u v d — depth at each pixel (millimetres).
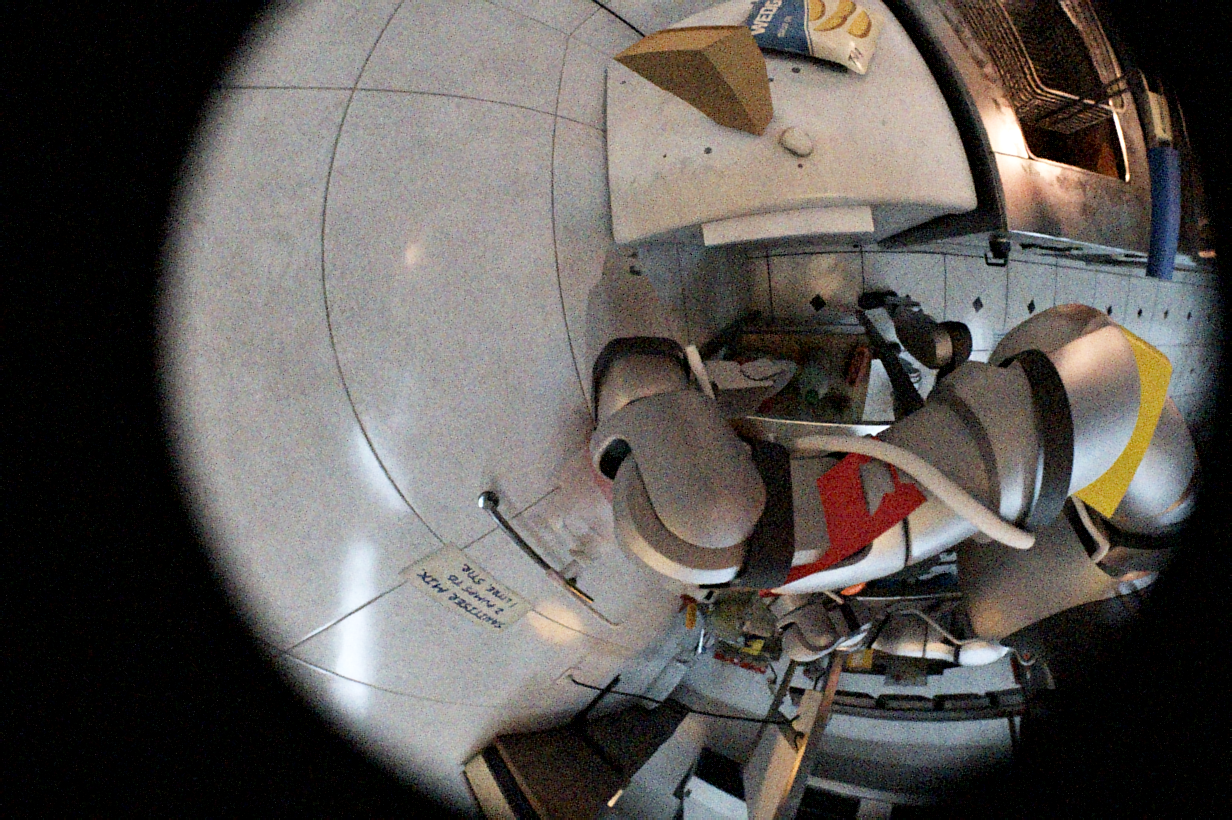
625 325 101
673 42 103
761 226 301
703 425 75
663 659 450
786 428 301
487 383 242
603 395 93
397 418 120
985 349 544
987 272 482
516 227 270
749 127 227
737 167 275
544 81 226
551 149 291
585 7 143
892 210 233
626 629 341
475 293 228
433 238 164
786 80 192
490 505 173
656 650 426
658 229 364
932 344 299
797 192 248
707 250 776
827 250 931
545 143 277
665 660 461
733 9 154
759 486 61
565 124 299
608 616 310
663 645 475
